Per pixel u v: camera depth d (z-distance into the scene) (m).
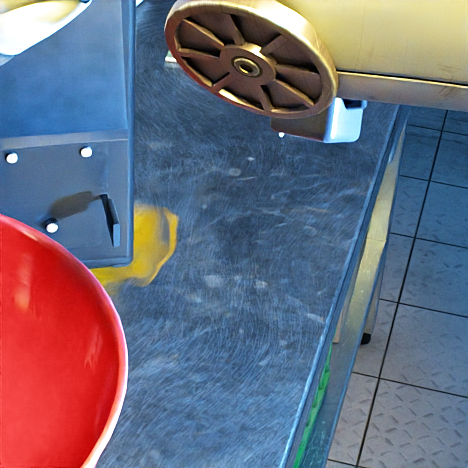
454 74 0.278
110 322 0.630
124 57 0.797
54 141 0.756
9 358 0.714
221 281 0.899
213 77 0.314
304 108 0.308
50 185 0.826
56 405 0.688
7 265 0.700
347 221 0.967
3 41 0.457
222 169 1.016
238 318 0.867
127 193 0.860
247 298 0.885
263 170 1.018
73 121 0.754
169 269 0.906
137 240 0.932
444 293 2.343
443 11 0.268
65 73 0.745
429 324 2.267
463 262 2.423
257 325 0.862
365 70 0.288
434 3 0.268
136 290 0.885
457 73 0.277
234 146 1.045
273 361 0.833
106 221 0.870
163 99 1.100
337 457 1.990
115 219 0.804
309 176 1.015
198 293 0.886
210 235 0.942
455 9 0.267
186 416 0.787
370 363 2.174
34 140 0.752
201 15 0.292
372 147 1.056
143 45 1.178
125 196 0.862
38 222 0.845
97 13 0.741
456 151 2.747
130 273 0.899
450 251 2.450
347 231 0.957
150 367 0.822
